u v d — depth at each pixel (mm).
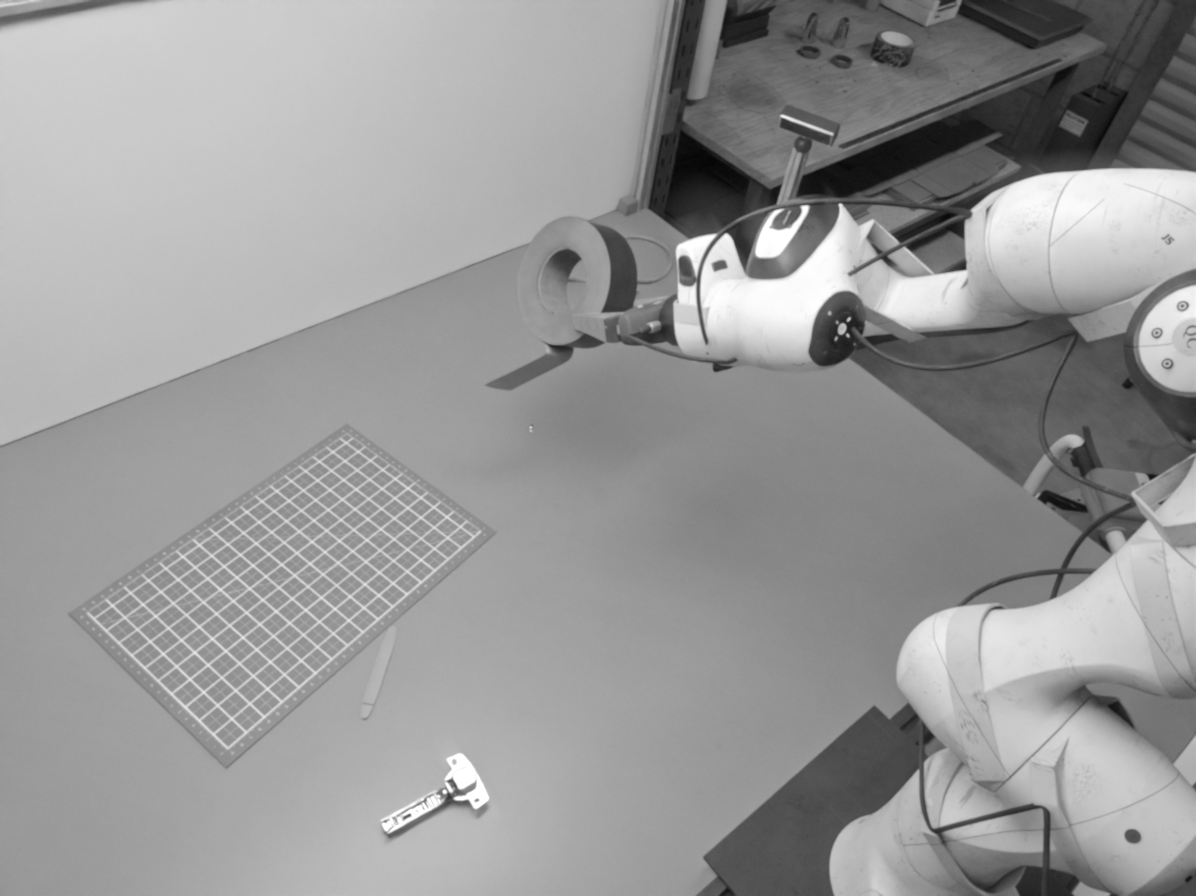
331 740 1073
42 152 1093
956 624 749
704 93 2183
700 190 2637
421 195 1513
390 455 1366
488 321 1594
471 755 1079
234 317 1425
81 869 952
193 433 1357
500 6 1380
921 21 2690
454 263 1662
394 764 1062
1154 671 640
